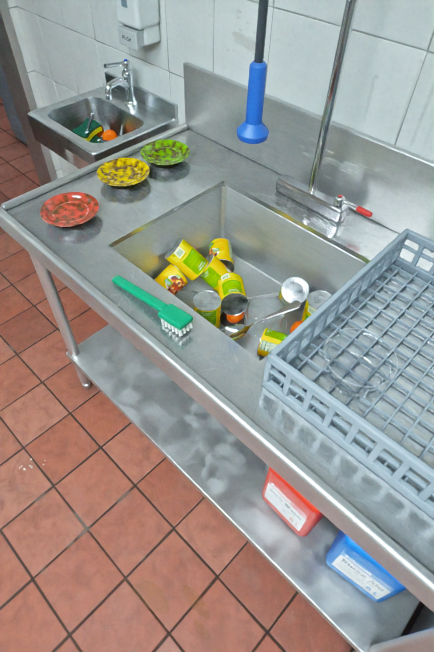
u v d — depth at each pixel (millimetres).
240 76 1252
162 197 1226
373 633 1102
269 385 811
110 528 1476
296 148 1219
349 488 709
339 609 1134
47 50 1893
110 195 1228
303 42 1066
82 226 1136
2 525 1477
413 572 619
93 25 1590
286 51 1110
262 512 1287
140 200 1215
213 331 916
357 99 1048
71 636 1285
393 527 671
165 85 1492
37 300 2147
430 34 872
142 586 1369
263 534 1248
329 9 982
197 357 872
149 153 1341
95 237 1108
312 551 1222
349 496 701
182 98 1468
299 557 1212
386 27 921
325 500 688
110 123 1660
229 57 1243
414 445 759
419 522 677
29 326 2039
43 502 1528
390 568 657
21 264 2312
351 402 812
